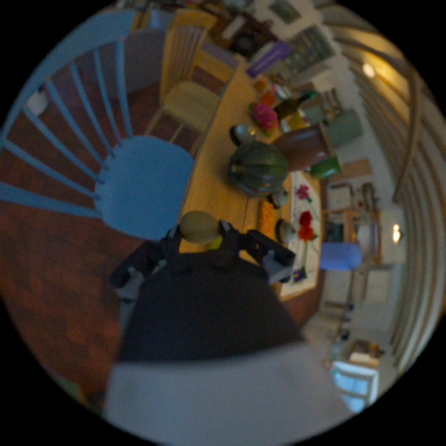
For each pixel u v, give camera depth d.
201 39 0.314
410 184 1.100
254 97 0.439
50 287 0.306
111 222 0.357
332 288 2.887
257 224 0.337
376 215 2.407
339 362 0.988
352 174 3.571
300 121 0.514
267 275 0.074
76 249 0.499
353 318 2.190
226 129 0.312
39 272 0.269
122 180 0.389
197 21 0.181
